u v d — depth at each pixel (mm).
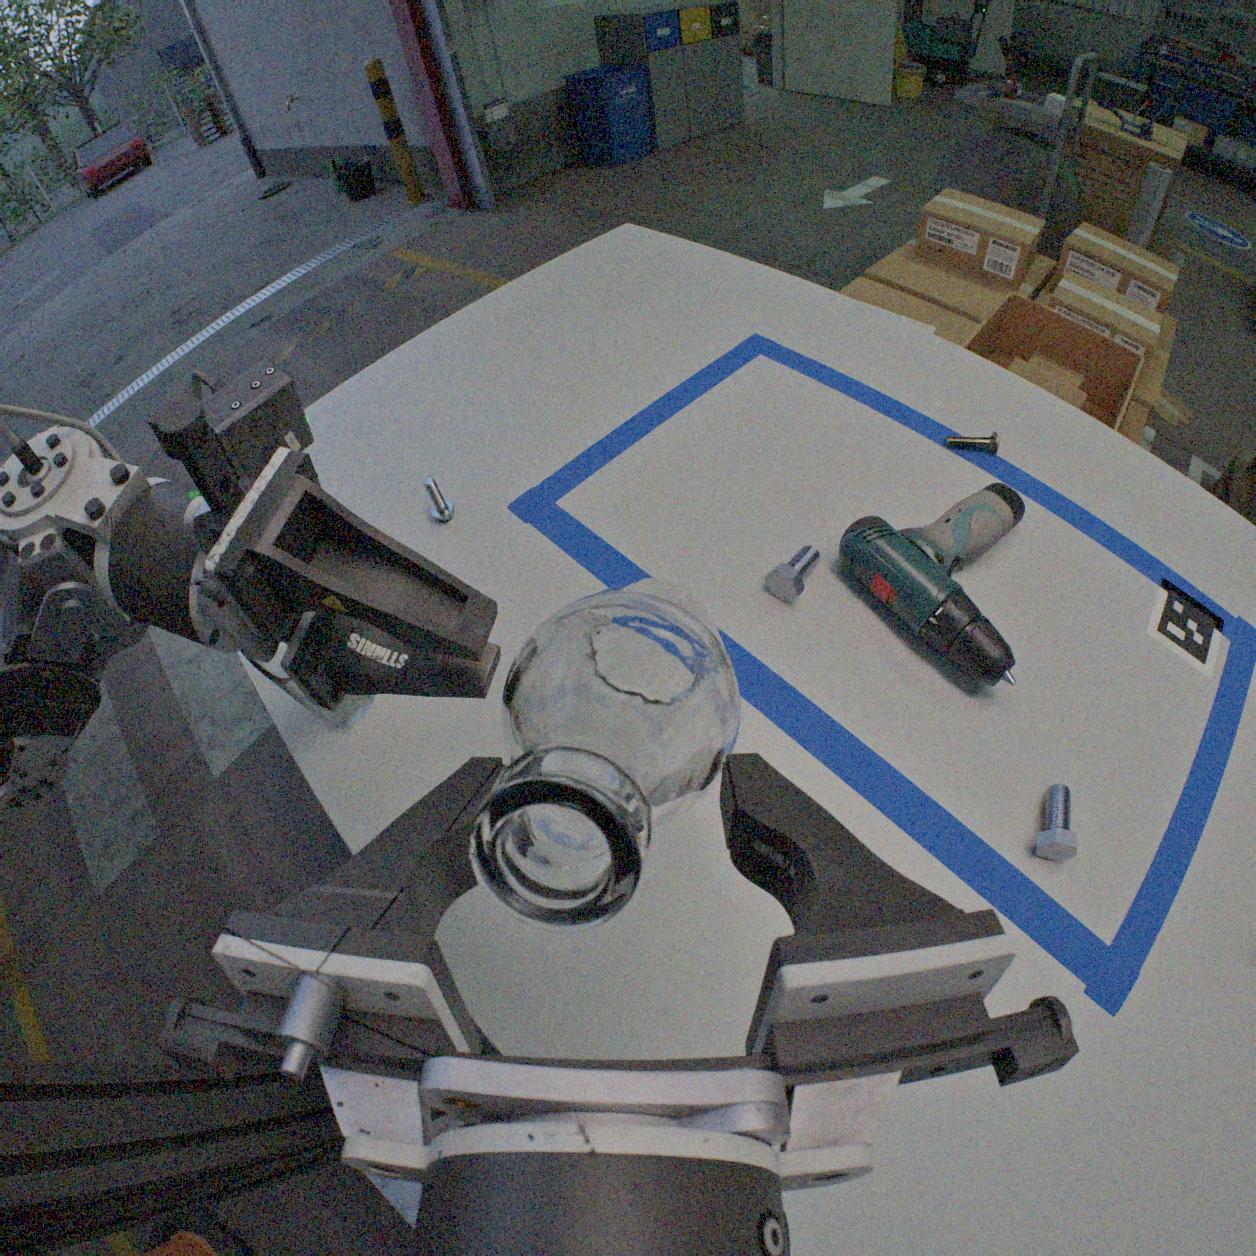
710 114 3315
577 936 379
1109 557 470
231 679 1501
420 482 634
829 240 2345
